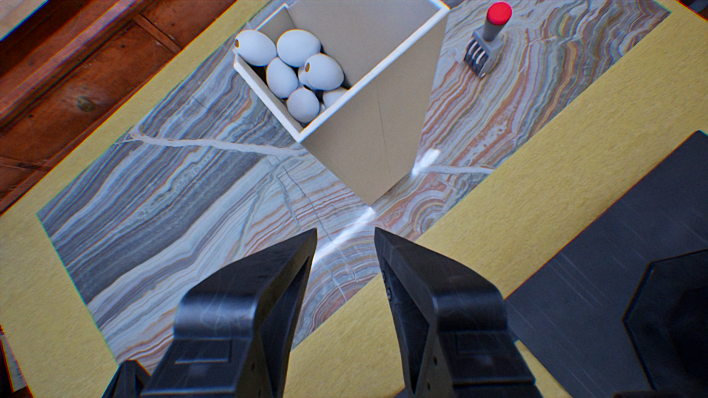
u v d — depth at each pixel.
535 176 0.412
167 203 0.498
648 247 0.354
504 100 0.435
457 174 0.428
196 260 0.473
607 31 0.427
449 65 0.457
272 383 0.090
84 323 0.488
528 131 0.422
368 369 0.407
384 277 0.124
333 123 0.139
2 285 0.526
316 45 0.344
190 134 0.512
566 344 0.352
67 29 0.523
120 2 0.515
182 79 0.535
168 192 0.501
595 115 0.412
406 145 0.284
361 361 0.410
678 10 0.417
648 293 0.339
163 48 0.639
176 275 0.474
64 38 0.520
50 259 0.519
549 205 0.403
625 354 0.341
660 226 0.356
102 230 0.510
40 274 0.517
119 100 0.670
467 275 0.080
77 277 0.503
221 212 0.479
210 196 0.487
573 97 0.420
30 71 0.521
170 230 0.489
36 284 0.515
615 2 0.432
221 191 0.485
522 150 0.421
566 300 0.359
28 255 0.528
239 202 0.477
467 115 0.440
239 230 0.469
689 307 0.319
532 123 0.423
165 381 0.057
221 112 0.509
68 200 0.531
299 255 0.107
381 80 0.138
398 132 0.228
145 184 0.511
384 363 0.405
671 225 0.354
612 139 0.404
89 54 0.559
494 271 0.401
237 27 0.534
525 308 0.365
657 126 0.398
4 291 0.523
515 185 0.414
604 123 0.409
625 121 0.405
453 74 0.454
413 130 0.256
